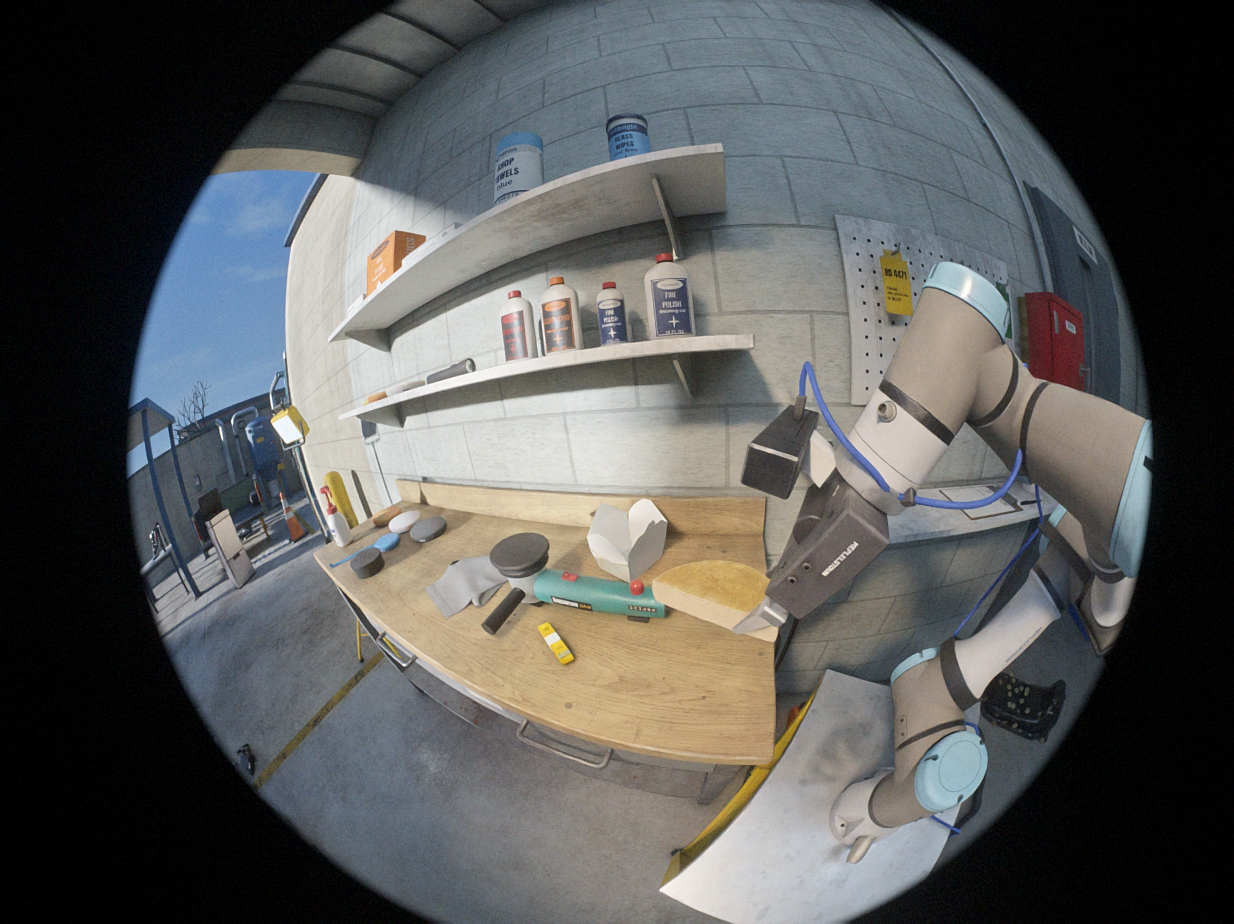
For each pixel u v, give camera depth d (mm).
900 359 124
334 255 864
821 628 770
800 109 318
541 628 453
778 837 116
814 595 155
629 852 339
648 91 391
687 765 290
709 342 391
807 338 550
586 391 727
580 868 256
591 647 435
